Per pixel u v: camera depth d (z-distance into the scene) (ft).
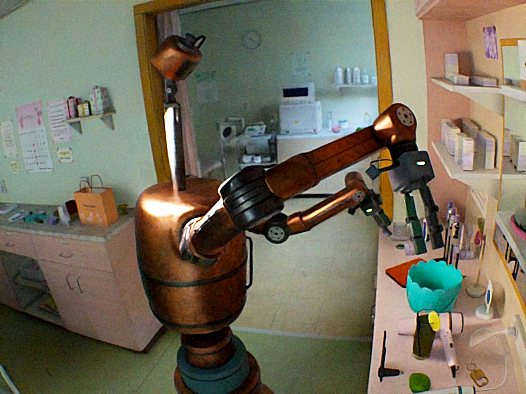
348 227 12.455
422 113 5.430
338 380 6.337
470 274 4.355
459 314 3.338
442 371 2.960
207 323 3.936
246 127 16.403
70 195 7.991
